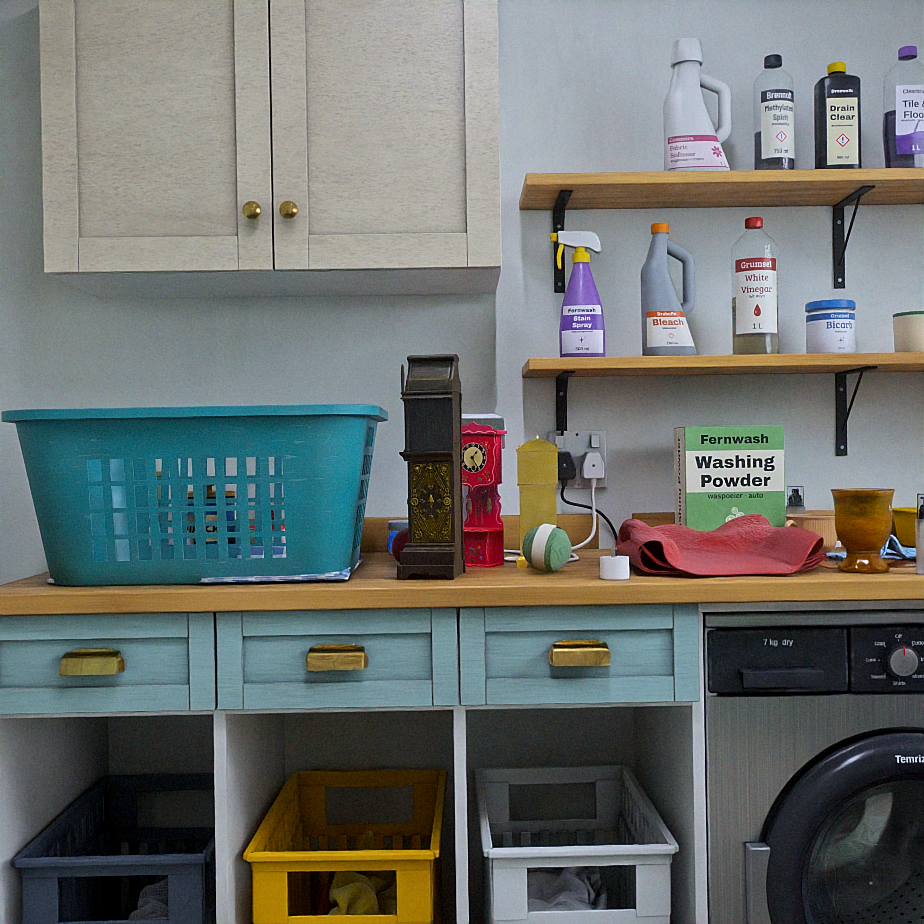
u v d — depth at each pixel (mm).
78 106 1922
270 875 1687
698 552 1850
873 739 1651
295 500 1665
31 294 2225
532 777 2114
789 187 2076
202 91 1924
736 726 1670
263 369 2230
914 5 2241
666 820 1879
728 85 2238
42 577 1827
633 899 1978
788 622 1669
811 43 2240
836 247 2236
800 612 1673
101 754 2155
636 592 1614
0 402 2225
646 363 2027
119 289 2105
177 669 1636
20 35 2223
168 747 2201
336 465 1668
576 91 2235
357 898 1836
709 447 2077
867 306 2242
